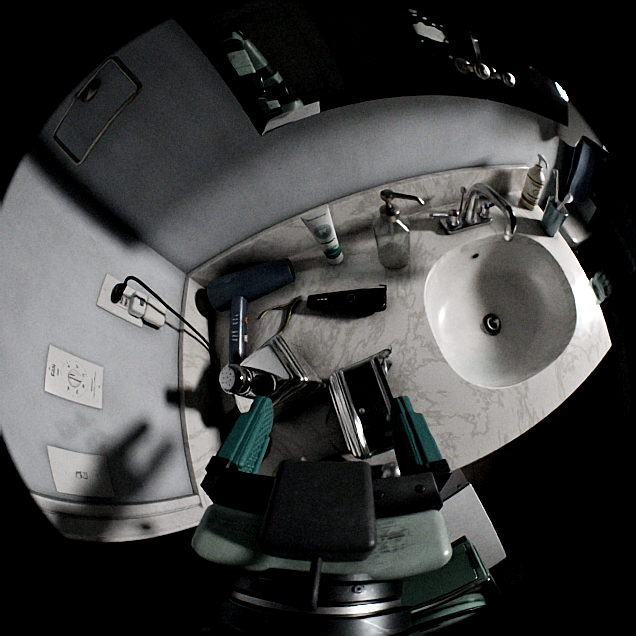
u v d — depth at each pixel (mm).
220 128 238
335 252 450
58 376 136
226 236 456
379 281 437
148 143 203
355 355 399
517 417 245
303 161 338
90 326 223
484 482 710
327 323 441
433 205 447
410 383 348
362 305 403
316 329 445
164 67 85
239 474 78
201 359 464
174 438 321
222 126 236
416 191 407
